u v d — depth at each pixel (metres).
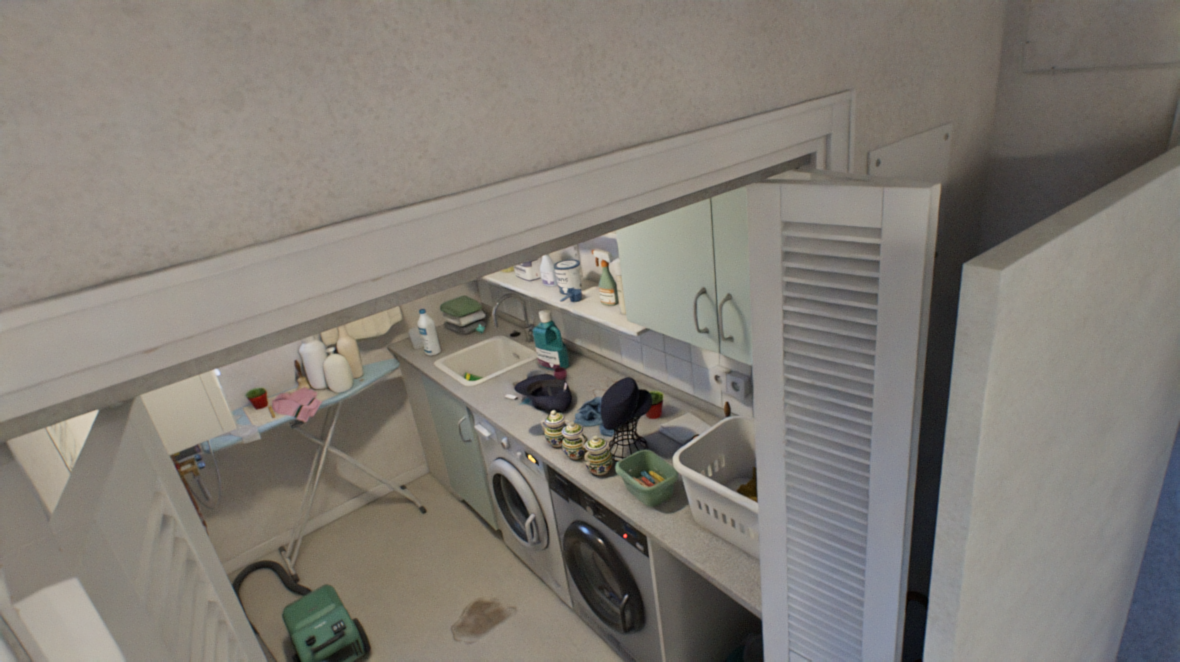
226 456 3.259
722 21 0.855
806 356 1.098
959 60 1.263
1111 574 1.329
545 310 3.018
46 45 0.463
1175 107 1.182
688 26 0.822
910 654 1.944
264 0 0.536
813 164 1.066
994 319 0.668
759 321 1.117
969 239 1.492
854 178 0.957
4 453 0.507
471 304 3.630
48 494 0.944
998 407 0.733
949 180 1.361
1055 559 1.044
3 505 0.437
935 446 1.672
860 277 0.980
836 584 1.240
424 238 0.660
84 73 0.479
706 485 1.819
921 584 1.857
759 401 1.186
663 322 2.022
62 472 1.080
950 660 0.872
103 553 0.402
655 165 0.829
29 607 0.350
